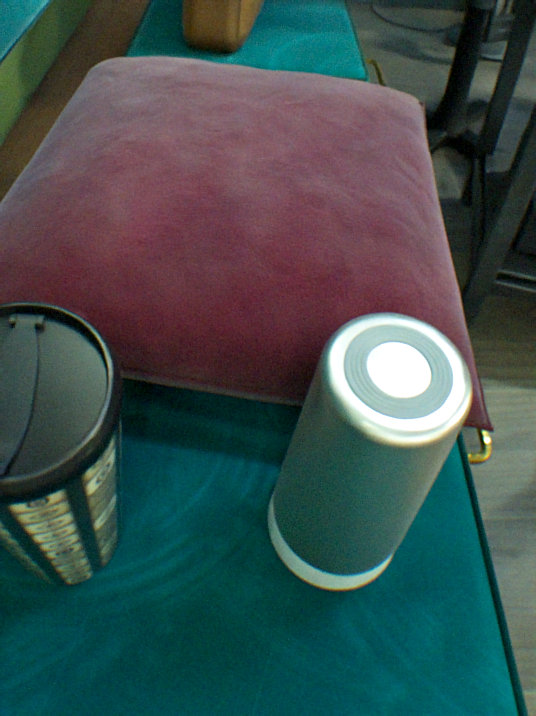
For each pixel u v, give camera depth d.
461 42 1.318
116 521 0.277
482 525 0.314
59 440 0.205
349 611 0.273
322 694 0.240
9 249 0.380
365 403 0.215
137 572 0.289
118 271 0.360
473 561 0.295
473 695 0.237
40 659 0.248
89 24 1.044
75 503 0.214
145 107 0.494
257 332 0.341
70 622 0.265
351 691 0.241
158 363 0.349
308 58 0.840
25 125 0.768
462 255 1.119
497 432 0.793
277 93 0.523
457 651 0.254
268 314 0.345
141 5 1.123
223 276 0.356
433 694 0.238
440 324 0.345
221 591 0.282
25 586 0.278
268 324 0.343
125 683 0.242
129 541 0.304
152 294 0.352
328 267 0.363
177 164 0.427
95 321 0.347
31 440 0.204
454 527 0.311
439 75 1.760
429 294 0.358
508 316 0.984
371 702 0.236
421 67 1.801
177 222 0.385
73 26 1.020
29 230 0.387
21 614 0.266
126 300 0.350
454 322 0.350
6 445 0.198
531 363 0.896
